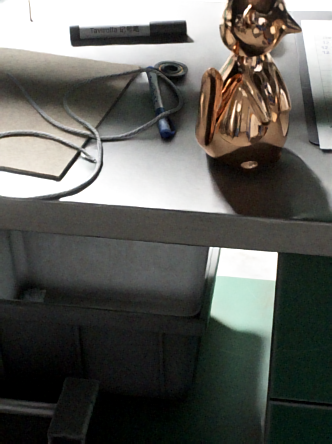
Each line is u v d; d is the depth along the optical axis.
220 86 0.915
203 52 1.179
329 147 1.001
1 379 1.662
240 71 0.924
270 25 0.880
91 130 1.023
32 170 0.970
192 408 1.621
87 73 1.130
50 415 1.443
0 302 1.529
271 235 0.922
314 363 1.061
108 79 1.118
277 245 0.928
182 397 1.630
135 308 1.812
